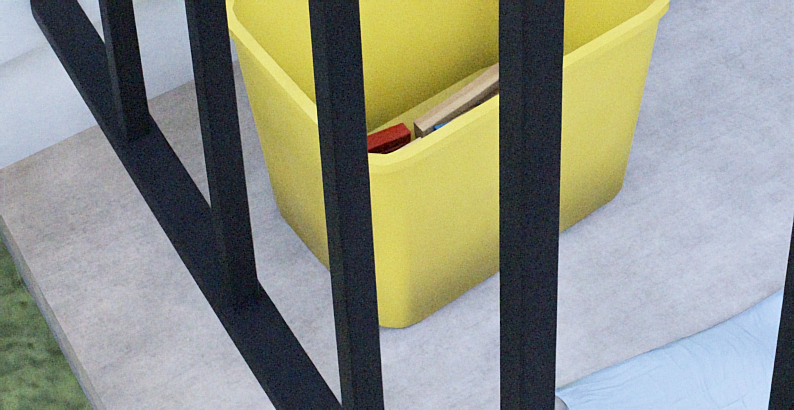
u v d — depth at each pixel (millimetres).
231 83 798
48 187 1075
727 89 1145
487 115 932
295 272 1038
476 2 1110
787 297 436
